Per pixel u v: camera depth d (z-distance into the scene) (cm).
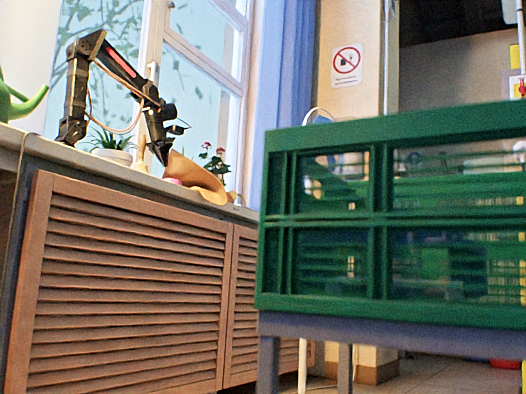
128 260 145.6
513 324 59.5
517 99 64.1
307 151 77.9
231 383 190.8
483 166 65.2
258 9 320.2
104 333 136.4
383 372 274.1
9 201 147.2
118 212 142.8
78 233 129.3
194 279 173.1
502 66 462.2
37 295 117.7
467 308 62.3
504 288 61.4
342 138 74.5
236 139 301.4
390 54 321.3
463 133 66.6
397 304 66.3
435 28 772.3
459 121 67.0
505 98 224.8
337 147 75.5
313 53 318.0
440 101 483.3
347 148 74.0
